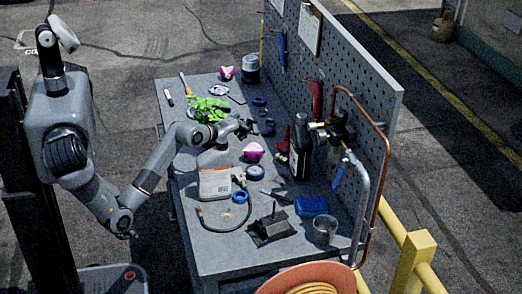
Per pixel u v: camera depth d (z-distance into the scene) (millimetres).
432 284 1454
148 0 5444
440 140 3576
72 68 1670
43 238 1672
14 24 4834
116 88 3940
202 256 1526
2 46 4448
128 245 2667
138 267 2241
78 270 2207
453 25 4848
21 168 1509
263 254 1544
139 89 3942
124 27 4859
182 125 1615
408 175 3244
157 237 2724
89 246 2646
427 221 2919
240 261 1518
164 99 2224
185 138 1586
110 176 3104
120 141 3390
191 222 1637
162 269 2552
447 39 4926
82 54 4377
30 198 1565
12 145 1456
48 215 1681
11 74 1459
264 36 2364
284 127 2094
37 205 1587
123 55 4389
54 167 1322
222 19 5103
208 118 1922
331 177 1787
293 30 1961
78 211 2848
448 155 3438
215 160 1622
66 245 1920
